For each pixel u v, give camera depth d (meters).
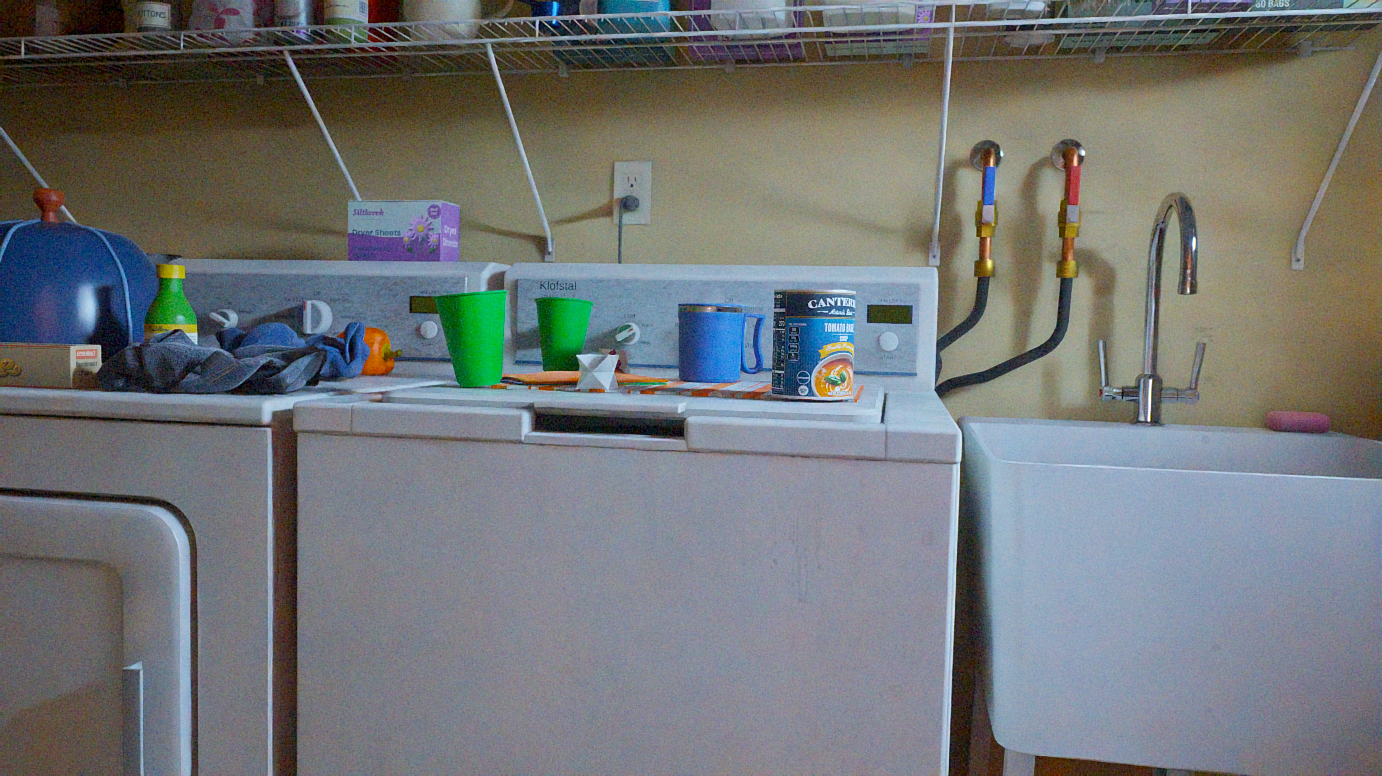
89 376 1.166
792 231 1.756
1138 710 1.116
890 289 1.472
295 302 1.663
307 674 1.067
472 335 1.115
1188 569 1.089
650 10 1.535
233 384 1.112
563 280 1.570
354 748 1.061
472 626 1.027
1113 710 1.121
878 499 0.939
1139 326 1.652
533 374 1.259
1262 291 1.613
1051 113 1.662
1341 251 1.587
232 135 1.962
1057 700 1.132
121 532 1.087
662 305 1.541
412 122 1.886
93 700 1.109
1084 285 1.666
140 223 2.012
